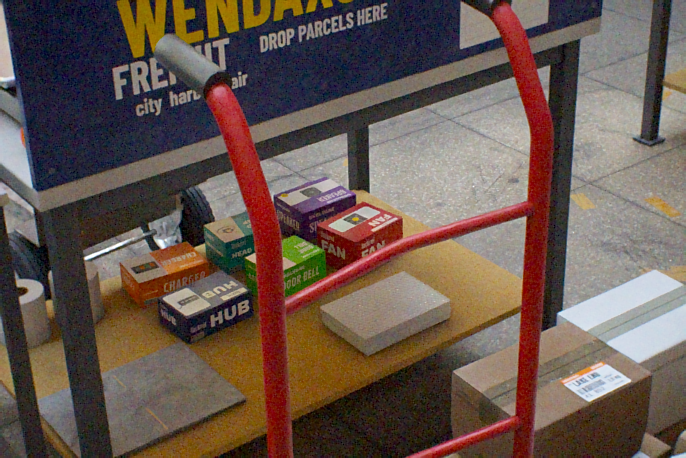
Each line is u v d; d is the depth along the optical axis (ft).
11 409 8.405
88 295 5.899
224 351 7.785
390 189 11.250
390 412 8.244
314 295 3.801
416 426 8.099
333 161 11.829
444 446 4.588
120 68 5.458
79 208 5.721
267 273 3.607
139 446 6.911
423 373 8.636
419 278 8.521
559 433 6.040
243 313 8.084
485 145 12.053
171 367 7.584
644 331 6.896
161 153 5.768
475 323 7.987
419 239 4.083
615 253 10.069
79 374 6.038
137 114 5.599
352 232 8.530
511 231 10.461
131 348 7.848
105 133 5.534
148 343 7.894
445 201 11.000
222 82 3.567
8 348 5.836
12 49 5.132
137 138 5.648
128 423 7.095
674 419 7.063
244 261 8.682
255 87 5.956
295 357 7.701
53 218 5.625
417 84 6.616
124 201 5.861
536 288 4.434
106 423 6.255
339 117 6.504
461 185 11.279
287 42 5.974
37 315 7.825
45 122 5.329
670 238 10.267
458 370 6.391
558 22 7.130
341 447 7.927
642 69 13.755
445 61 6.682
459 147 12.030
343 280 3.881
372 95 6.445
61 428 7.071
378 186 11.313
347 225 8.624
